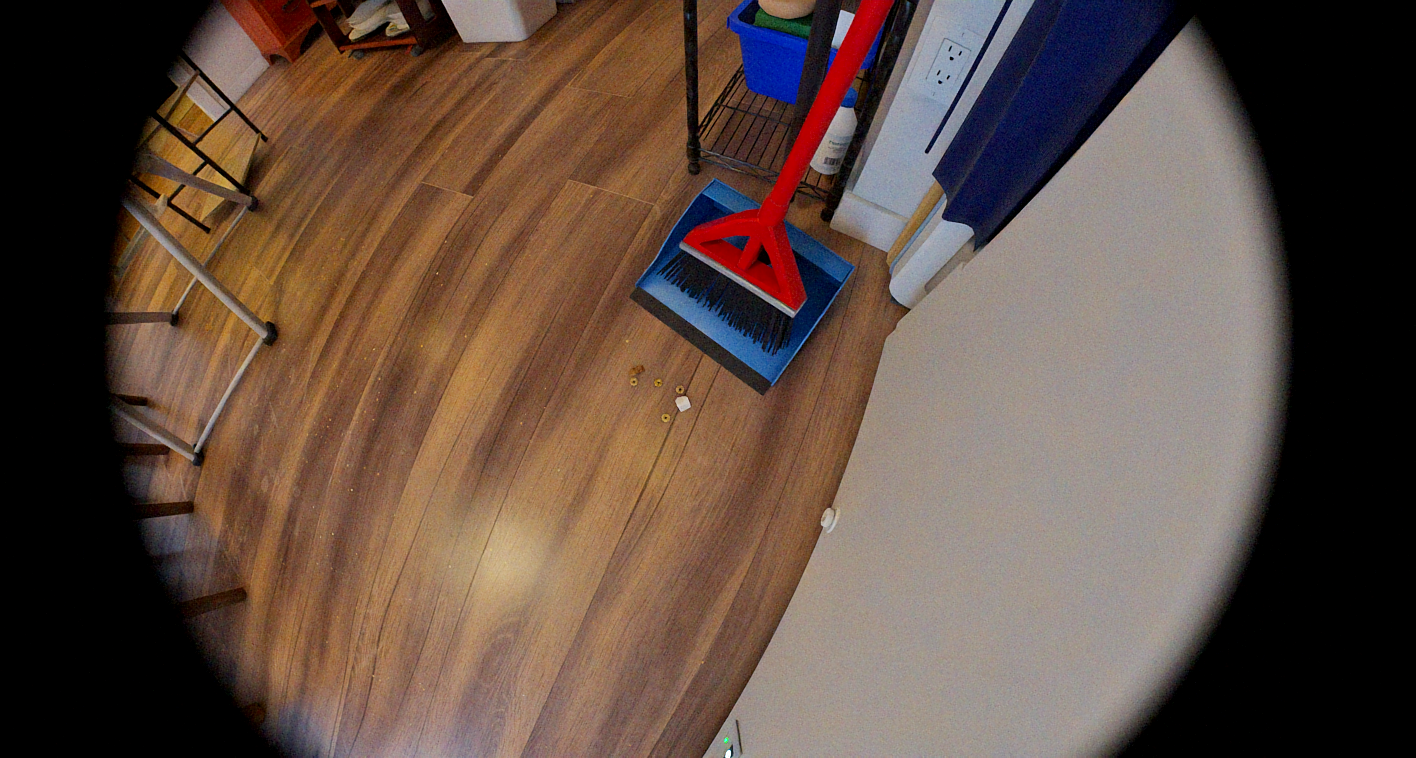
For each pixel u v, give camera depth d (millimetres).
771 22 597
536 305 695
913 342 506
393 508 575
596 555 567
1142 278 136
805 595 475
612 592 548
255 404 624
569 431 628
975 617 174
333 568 524
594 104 856
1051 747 73
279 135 957
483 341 674
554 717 466
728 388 649
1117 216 163
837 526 498
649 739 458
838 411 636
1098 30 166
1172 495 86
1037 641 119
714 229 539
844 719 225
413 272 722
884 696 204
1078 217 207
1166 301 116
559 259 723
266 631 447
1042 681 101
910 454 386
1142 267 137
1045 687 97
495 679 484
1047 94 243
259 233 793
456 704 458
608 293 700
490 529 574
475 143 831
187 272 770
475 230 748
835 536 487
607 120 836
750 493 598
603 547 571
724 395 646
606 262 719
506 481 600
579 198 765
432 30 936
